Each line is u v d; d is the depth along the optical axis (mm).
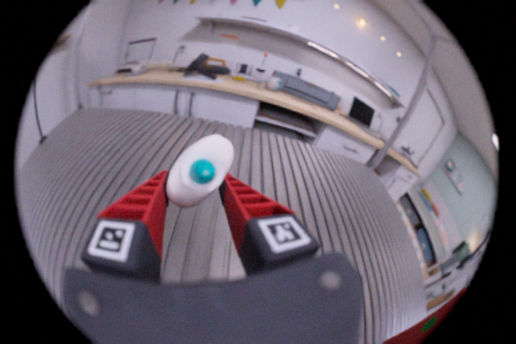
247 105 755
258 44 991
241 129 547
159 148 359
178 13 671
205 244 221
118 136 334
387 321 113
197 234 230
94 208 175
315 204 362
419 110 1141
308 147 597
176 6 598
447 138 1220
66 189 148
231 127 539
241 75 989
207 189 75
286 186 391
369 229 341
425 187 2050
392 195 1279
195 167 55
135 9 434
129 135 353
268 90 855
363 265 248
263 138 540
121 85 590
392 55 785
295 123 924
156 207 64
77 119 313
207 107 760
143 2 400
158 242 58
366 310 154
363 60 949
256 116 828
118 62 886
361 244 295
